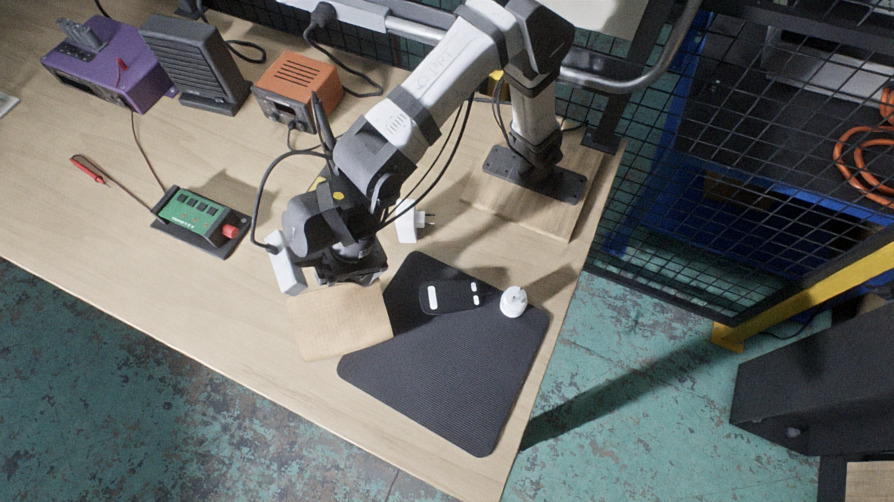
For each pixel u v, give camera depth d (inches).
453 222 34.09
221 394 63.39
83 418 62.44
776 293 52.64
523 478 57.47
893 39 27.51
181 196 33.62
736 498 55.77
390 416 27.83
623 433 59.55
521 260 32.47
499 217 34.18
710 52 57.30
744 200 66.14
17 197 36.36
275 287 32.06
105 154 38.17
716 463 57.61
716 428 59.50
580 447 58.93
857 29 28.00
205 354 29.97
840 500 50.43
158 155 37.95
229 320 31.02
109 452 60.32
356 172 19.32
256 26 45.27
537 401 61.72
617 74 30.73
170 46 34.80
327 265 23.70
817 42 50.38
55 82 42.39
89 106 40.82
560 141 30.33
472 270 32.22
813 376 47.29
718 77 55.26
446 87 18.63
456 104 19.89
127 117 40.06
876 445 48.13
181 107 40.42
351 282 26.24
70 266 33.32
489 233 33.56
